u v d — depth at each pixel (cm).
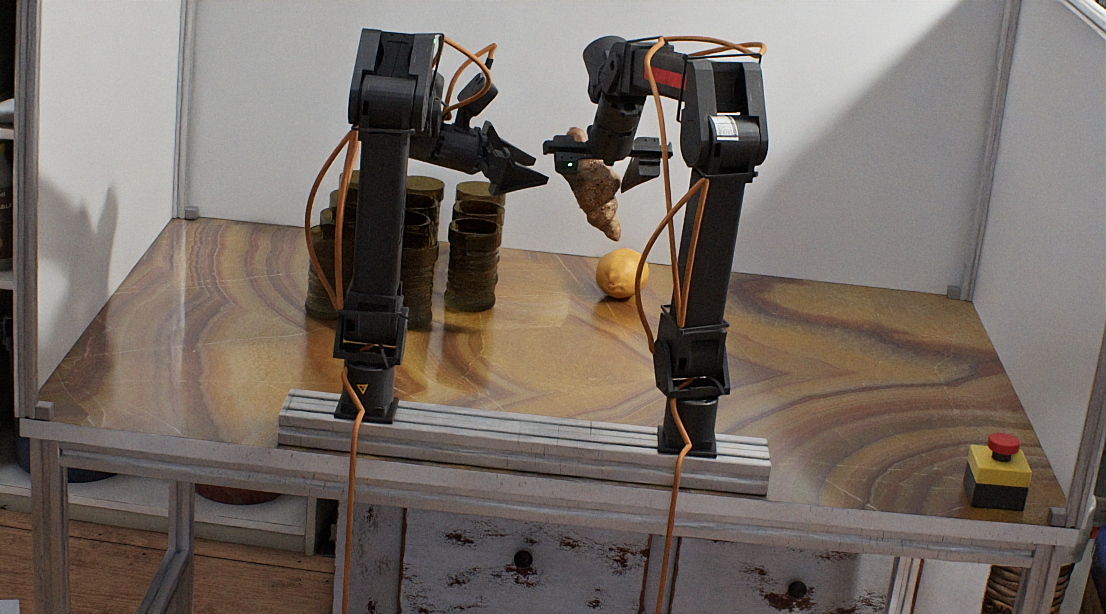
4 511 365.2
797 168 291.1
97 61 239.0
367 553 332.1
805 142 289.6
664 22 284.3
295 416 219.3
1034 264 255.9
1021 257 264.1
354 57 288.4
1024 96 270.9
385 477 220.0
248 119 292.6
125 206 264.1
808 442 236.1
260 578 351.8
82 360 238.5
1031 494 226.7
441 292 275.7
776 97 287.4
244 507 365.9
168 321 254.3
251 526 361.7
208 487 366.3
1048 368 242.4
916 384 258.6
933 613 327.8
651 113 289.3
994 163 287.1
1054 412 236.9
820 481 225.2
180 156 293.6
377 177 212.2
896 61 284.5
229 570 353.4
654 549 327.4
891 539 221.9
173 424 222.9
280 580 351.9
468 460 220.1
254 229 295.0
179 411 226.6
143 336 248.3
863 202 292.5
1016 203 270.3
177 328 252.2
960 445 239.5
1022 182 267.7
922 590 326.4
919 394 255.1
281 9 286.3
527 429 222.0
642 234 296.1
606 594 329.9
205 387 234.4
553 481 219.2
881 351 269.7
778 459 230.3
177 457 221.7
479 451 220.4
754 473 219.0
